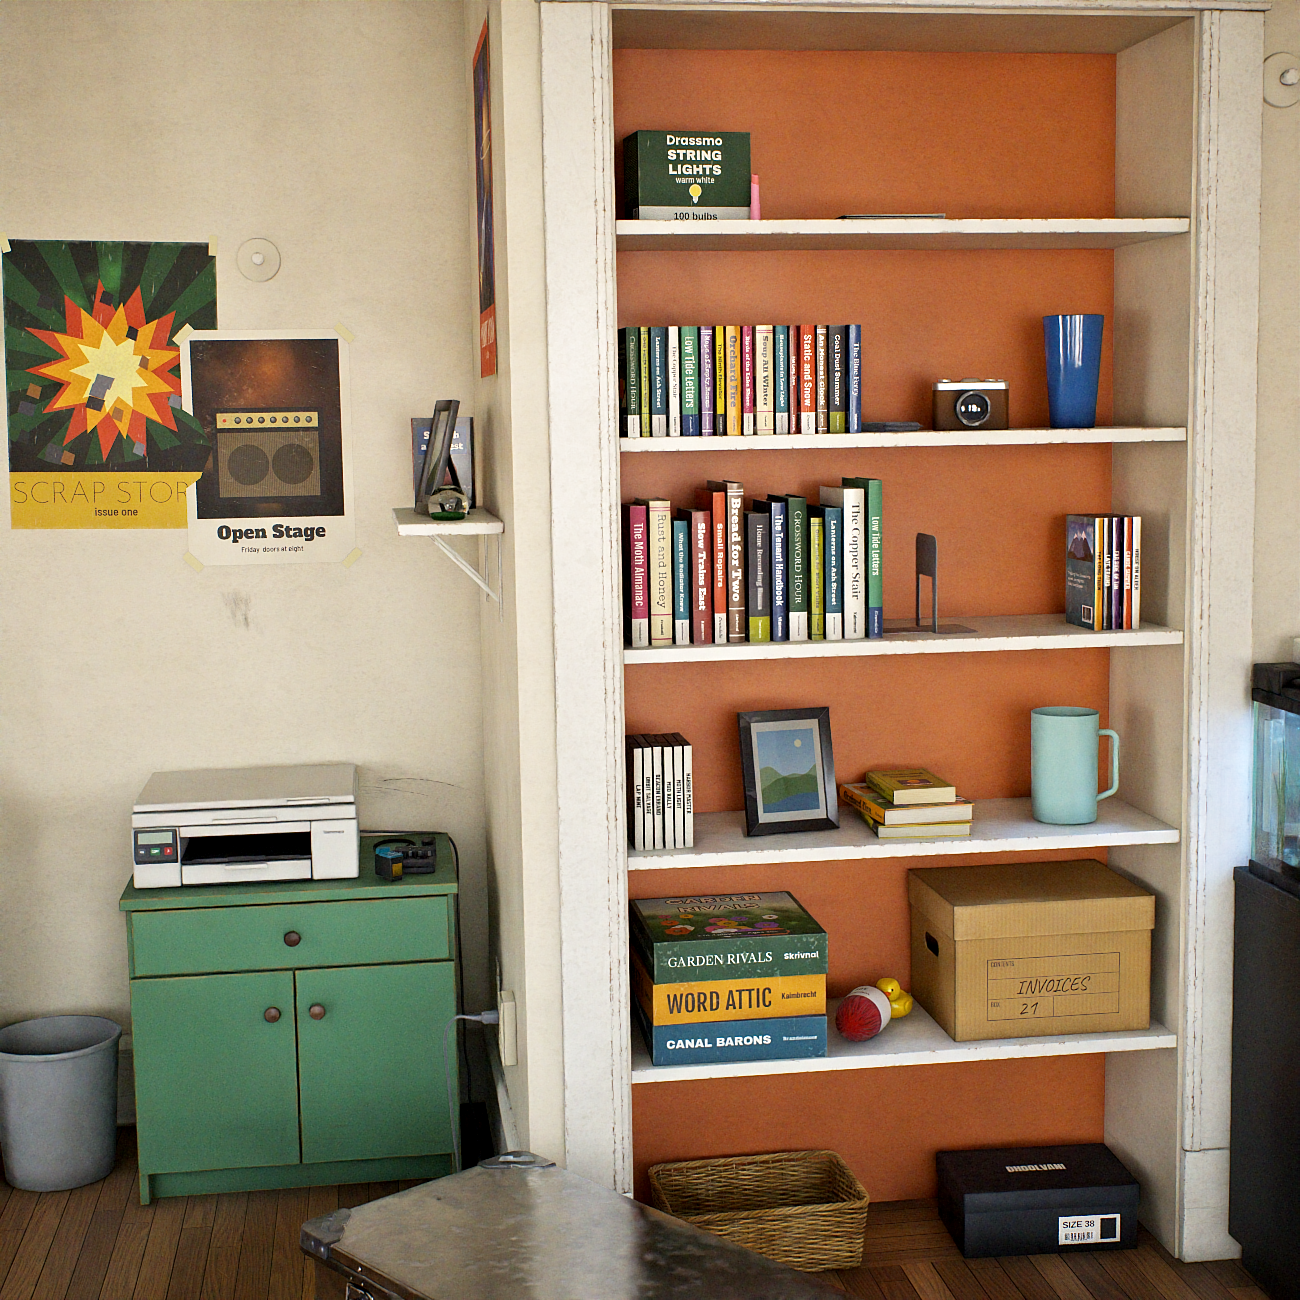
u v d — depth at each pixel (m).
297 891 3.631
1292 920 3.081
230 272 3.943
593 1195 2.823
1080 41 3.332
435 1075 3.714
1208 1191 3.345
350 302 3.984
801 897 3.549
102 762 4.018
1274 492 3.243
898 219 3.103
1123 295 3.460
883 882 3.569
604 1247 2.647
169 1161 3.658
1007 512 3.522
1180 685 3.273
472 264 3.939
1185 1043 3.320
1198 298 3.168
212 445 3.976
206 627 4.017
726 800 3.508
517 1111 3.458
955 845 3.237
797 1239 3.317
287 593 4.033
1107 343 3.513
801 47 3.343
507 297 3.046
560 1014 3.167
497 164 3.161
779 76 3.372
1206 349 3.174
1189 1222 3.347
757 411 3.151
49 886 4.031
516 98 2.990
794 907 3.410
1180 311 3.222
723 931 3.261
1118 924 3.329
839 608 3.211
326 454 4.011
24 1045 3.907
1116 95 3.461
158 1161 3.655
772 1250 3.419
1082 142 3.464
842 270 3.427
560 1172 2.910
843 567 3.215
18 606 3.958
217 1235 3.539
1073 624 3.372
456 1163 3.515
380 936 3.669
